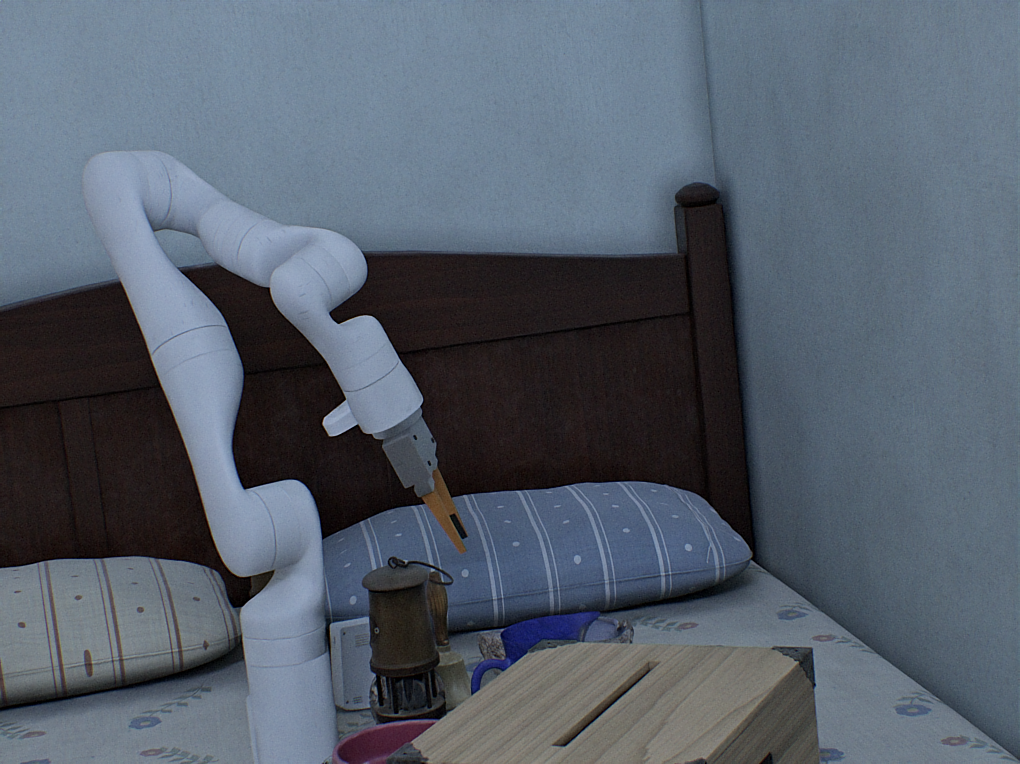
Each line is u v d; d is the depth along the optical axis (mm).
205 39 3253
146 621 2871
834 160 2895
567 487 3232
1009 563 2504
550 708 1848
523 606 2951
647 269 3374
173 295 2476
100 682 2860
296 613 2432
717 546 2993
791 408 3218
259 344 3270
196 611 2913
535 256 3337
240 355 3266
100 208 2519
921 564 2780
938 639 2757
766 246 3231
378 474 3349
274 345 3274
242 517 2399
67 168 3240
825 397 3060
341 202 3328
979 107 2415
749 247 3313
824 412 3073
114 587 2927
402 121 3330
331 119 3308
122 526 3281
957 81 2465
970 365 2538
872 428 2890
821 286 3014
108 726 2759
